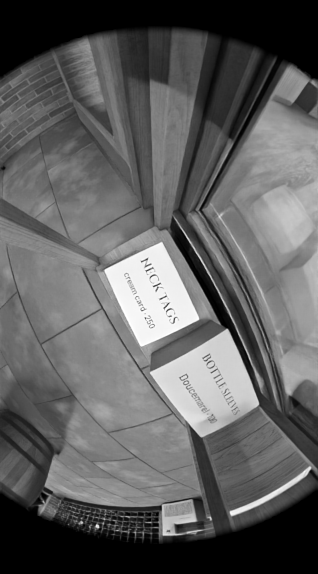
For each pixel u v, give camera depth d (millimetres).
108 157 654
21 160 667
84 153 660
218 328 361
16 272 636
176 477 582
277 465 148
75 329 627
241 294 470
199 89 100
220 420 322
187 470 587
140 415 611
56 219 645
